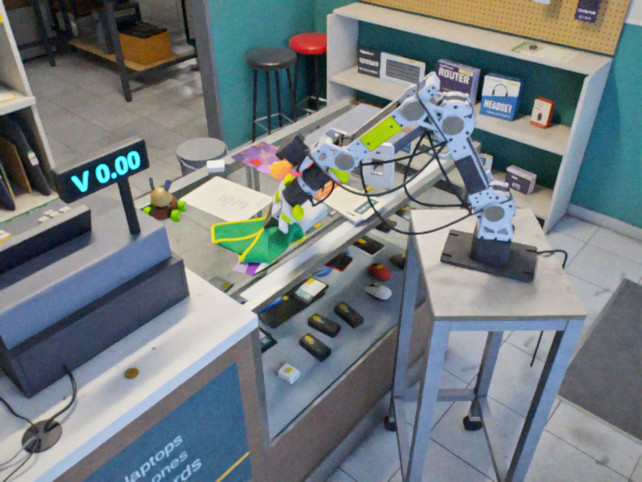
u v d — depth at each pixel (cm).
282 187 136.9
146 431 110.2
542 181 316.3
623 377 223.2
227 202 151.9
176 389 112.2
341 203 149.9
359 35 353.5
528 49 273.1
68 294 101.5
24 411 99.4
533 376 224.5
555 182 311.3
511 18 284.3
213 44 316.8
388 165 153.0
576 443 200.7
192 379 114.8
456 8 301.0
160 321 116.7
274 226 134.6
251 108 360.2
